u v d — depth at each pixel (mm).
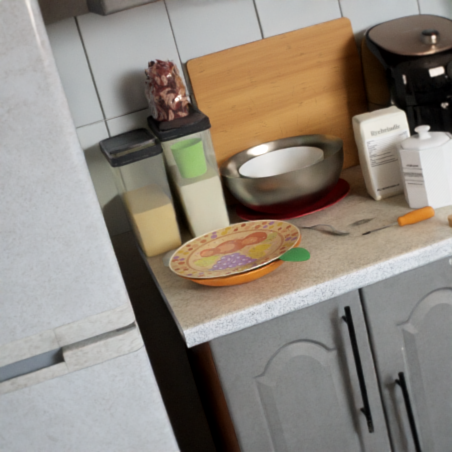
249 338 1547
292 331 1566
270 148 2018
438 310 1637
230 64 1964
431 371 1673
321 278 1530
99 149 1961
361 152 1809
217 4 1937
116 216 2015
